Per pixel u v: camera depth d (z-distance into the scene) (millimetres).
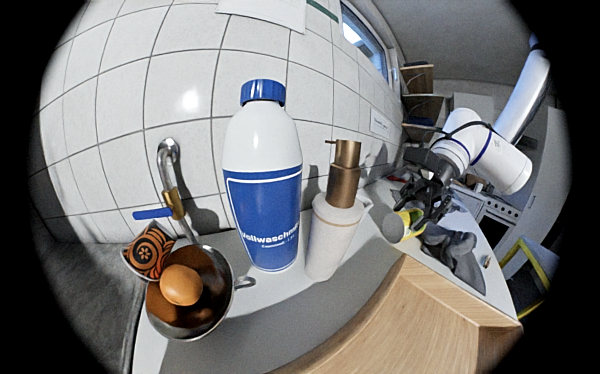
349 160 88
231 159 84
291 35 150
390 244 185
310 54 193
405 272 100
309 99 239
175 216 119
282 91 96
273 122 86
